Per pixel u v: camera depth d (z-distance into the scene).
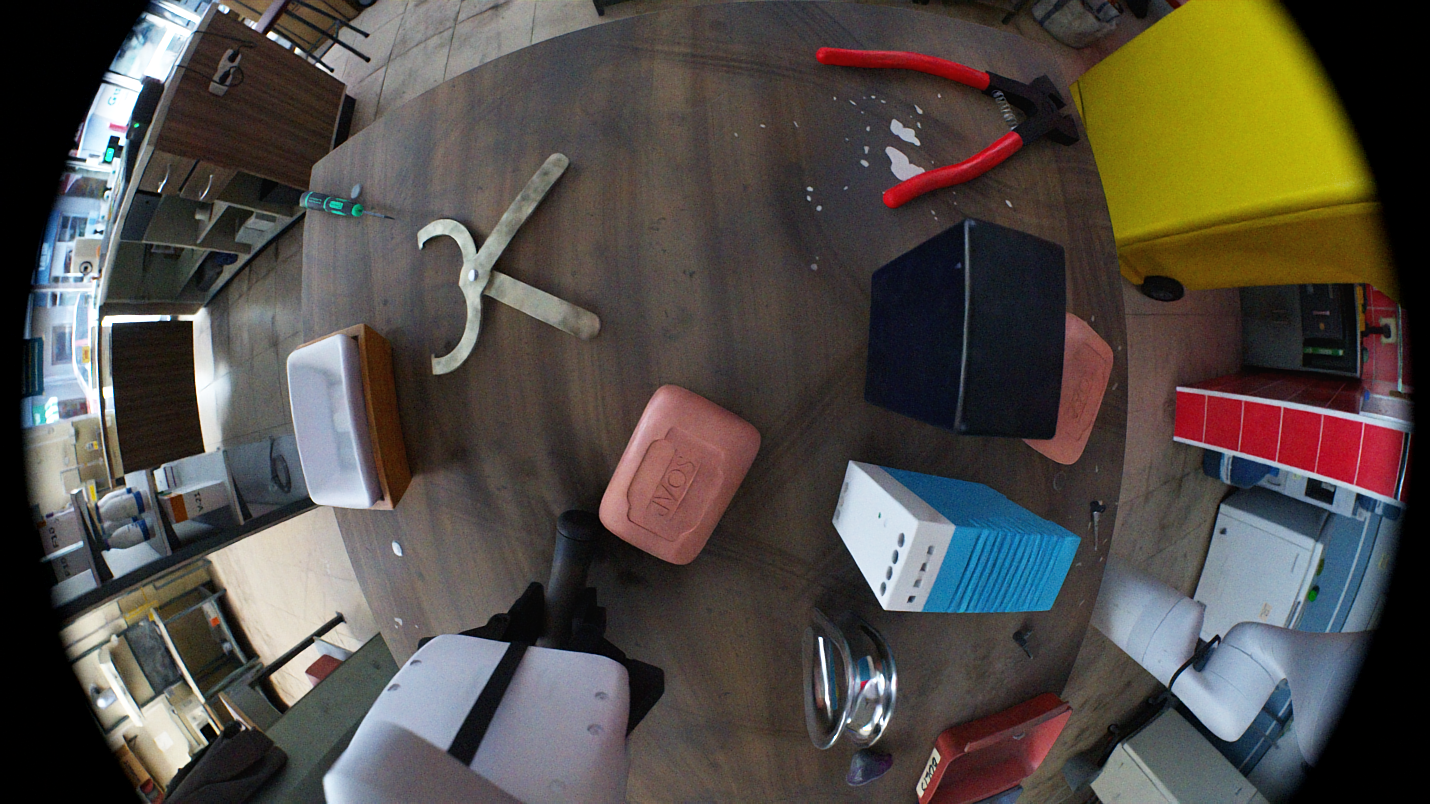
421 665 0.109
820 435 0.217
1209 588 0.990
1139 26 0.687
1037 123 0.169
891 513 0.150
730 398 0.216
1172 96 0.389
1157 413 1.024
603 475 0.224
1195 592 1.138
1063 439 0.185
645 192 0.202
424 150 0.199
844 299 0.207
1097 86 0.690
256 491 1.054
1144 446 1.045
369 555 0.244
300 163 0.761
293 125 0.664
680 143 0.197
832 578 0.228
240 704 0.472
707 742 0.253
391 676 0.953
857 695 0.150
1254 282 0.433
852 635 0.197
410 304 0.214
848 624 0.213
